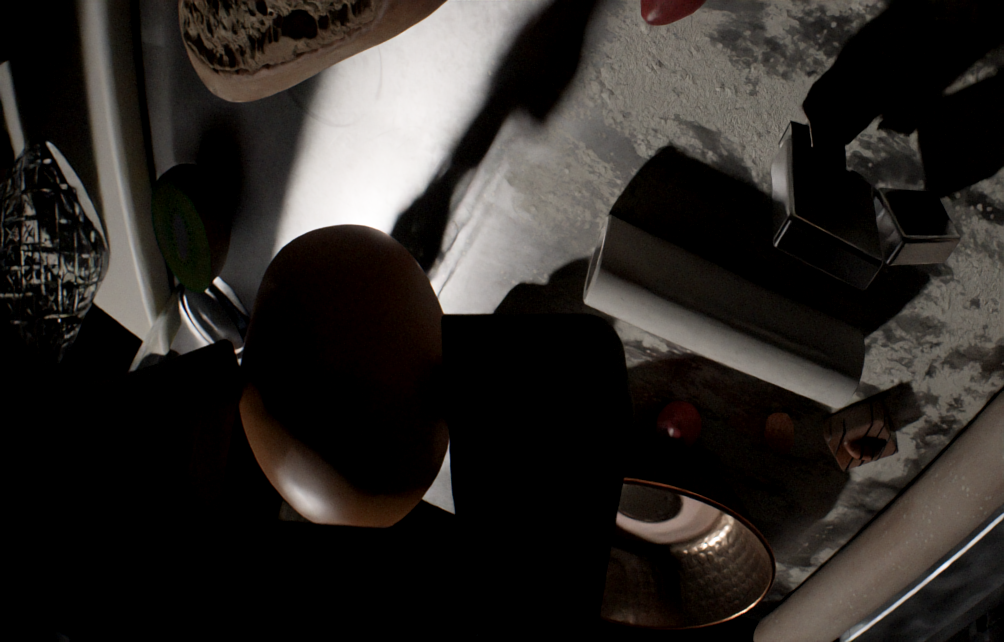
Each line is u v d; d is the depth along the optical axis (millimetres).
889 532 395
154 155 294
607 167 291
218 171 299
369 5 200
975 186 290
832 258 237
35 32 204
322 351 144
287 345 142
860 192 257
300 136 286
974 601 470
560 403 70
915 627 493
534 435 71
